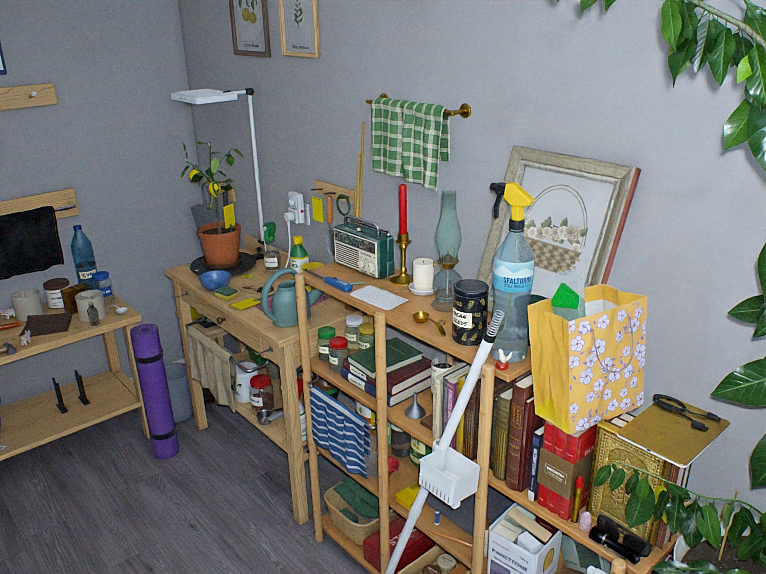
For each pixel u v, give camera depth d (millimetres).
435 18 1824
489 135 1795
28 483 2713
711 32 811
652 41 1387
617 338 1355
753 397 1108
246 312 2352
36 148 2712
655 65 1397
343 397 2772
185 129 3120
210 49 2817
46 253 2766
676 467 1298
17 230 2660
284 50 2388
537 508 1505
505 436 1543
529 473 1556
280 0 2320
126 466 2812
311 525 2478
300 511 2457
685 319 1507
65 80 2710
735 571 1228
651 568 1340
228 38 2681
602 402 1381
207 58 2859
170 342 3399
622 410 1420
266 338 2200
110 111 2867
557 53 1568
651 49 1394
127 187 3016
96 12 2711
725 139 867
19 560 2325
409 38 1919
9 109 2603
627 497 1376
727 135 864
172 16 2924
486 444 1542
